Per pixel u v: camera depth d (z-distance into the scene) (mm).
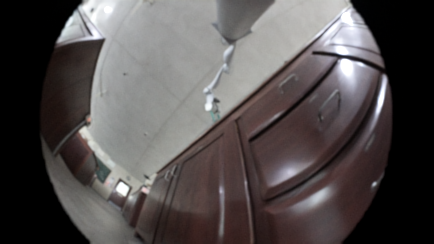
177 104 2979
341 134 122
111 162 4822
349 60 133
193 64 2452
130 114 3212
